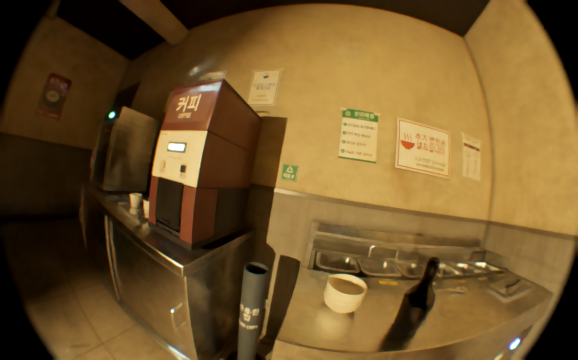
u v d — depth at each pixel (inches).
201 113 18.66
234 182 26.88
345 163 33.03
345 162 33.05
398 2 26.81
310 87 35.64
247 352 20.72
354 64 33.71
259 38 40.15
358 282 13.86
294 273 33.50
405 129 30.23
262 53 39.29
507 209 17.19
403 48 30.88
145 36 46.61
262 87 38.19
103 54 41.70
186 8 37.15
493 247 19.02
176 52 49.43
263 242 35.42
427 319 9.04
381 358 6.55
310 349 7.80
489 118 23.72
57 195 33.32
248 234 32.33
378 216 30.75
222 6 39.56
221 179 23.04
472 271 17.30
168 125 20.07
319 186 33.85
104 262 21.98
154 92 49.56
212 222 22.04
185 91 19.89
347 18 34.73
